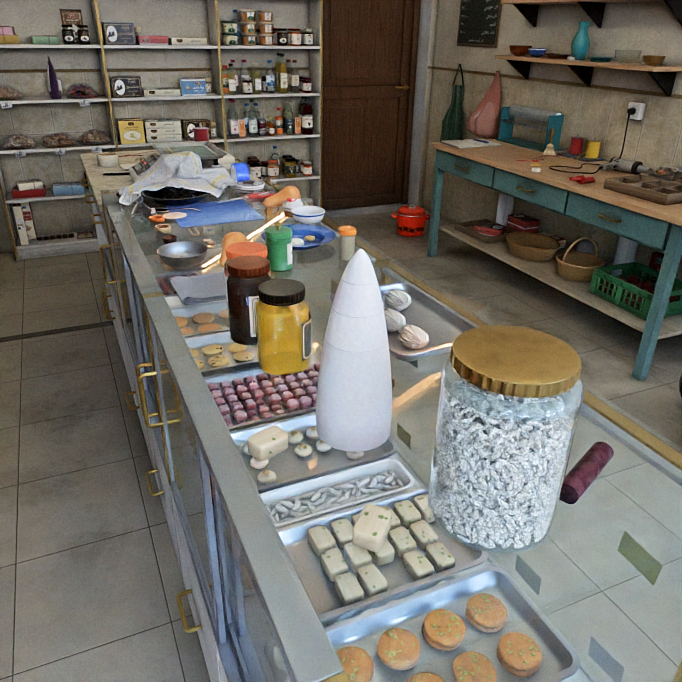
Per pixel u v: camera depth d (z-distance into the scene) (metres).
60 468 2.307
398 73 5.311
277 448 0.838
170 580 1.852
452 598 0.955
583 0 3.364
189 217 1.861
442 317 1.237
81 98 4.052
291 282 1.018
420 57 5.229
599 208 2.983
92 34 4.096
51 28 3.990
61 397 2.742
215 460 0.877
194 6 4.270
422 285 1.426
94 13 3.933
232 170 2.414
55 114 4.204
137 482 2.244
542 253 3.759
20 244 4.294
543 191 3.312
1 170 4.214
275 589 0.678
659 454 0.878
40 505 2.129
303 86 4.632
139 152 3.048
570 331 3.432
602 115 3.674
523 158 3.722
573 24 3.753
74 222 4.546
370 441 0.849
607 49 3.561
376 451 1.290
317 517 1.077
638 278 3.354
